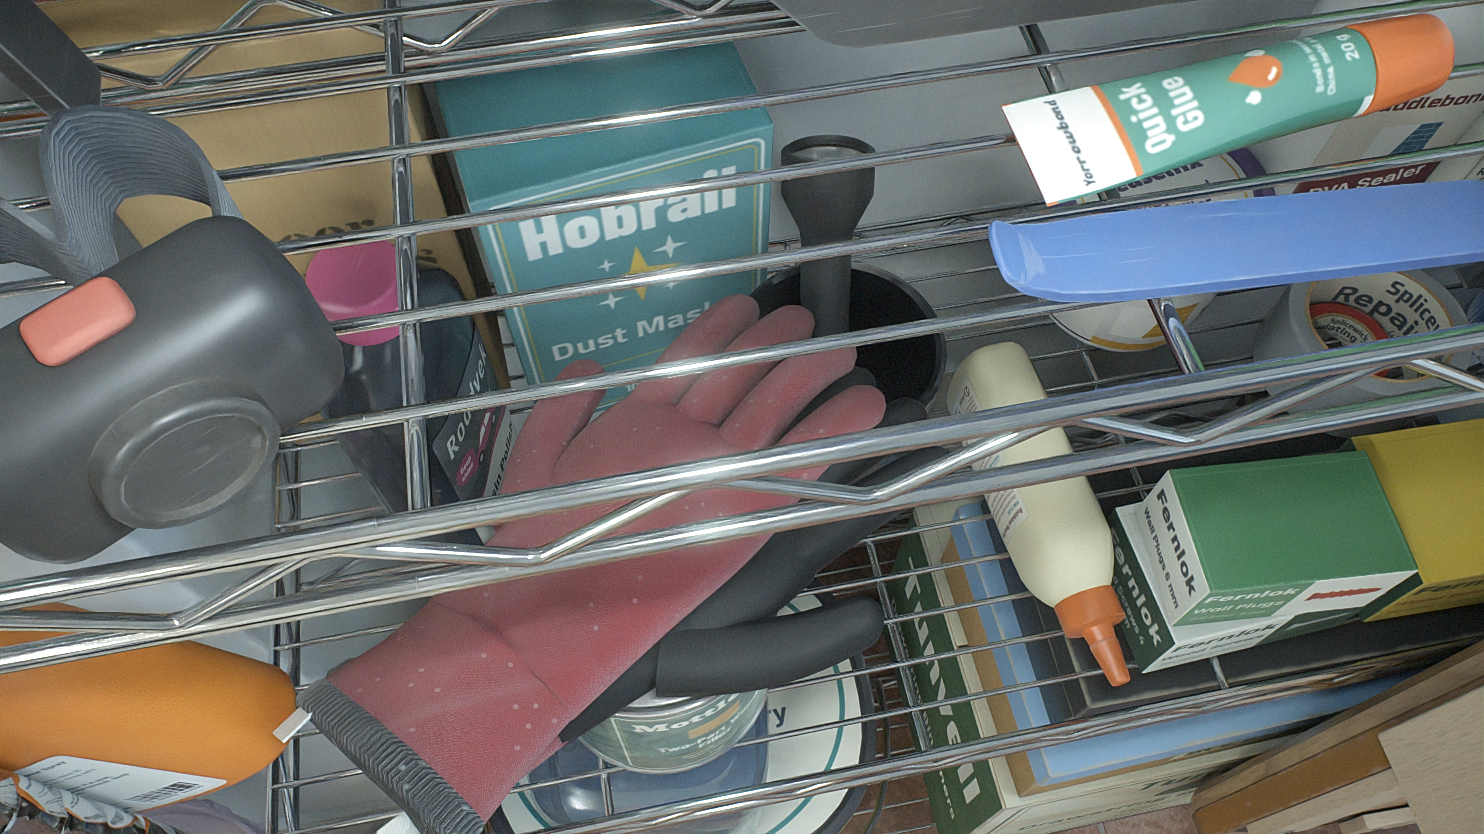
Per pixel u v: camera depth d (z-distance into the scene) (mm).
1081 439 635
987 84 678
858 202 493
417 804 324
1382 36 232
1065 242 222
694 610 411
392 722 341
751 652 404
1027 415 209
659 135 459
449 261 507
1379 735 548
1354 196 228
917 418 461
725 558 393
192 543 545
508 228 461
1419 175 593
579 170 450
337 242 230
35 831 309
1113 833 1068
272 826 506
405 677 356
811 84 649
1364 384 570
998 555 573
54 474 168
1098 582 515
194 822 635
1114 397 211
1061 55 258
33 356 169
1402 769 533
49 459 167
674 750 478
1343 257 221
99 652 217
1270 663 615
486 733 345
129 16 387
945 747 525
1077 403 210
